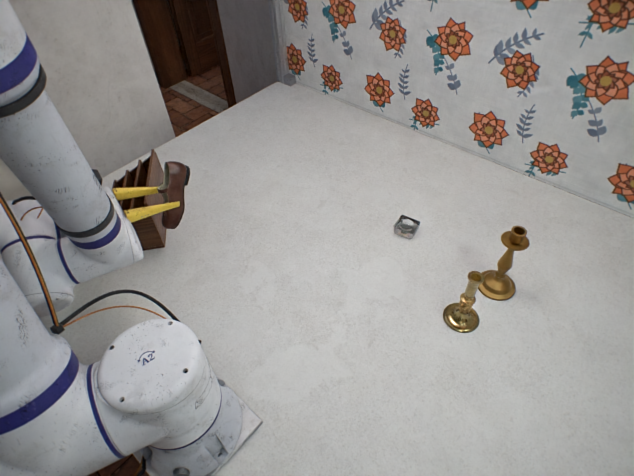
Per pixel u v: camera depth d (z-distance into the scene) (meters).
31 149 0.592
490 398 0.899
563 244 1.177
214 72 3.872
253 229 1.266
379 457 0.830
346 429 0.868
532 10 1.105
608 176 1.214
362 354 0.979
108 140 1.561
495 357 0.960
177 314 1.074
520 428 0.856
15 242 0.849
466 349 0.977
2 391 0.558
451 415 0.878
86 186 0.710
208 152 1.540
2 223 0.854
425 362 0.959
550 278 1.101
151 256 1.210
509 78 1.242
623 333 0.987
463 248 1.182
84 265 0.866
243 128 1.637
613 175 1.204
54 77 1.332
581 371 0.930
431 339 0.997
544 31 1.114
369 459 0.828
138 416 0.630
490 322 1.021
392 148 1.510
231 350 1.000
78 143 1.484
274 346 1.002
